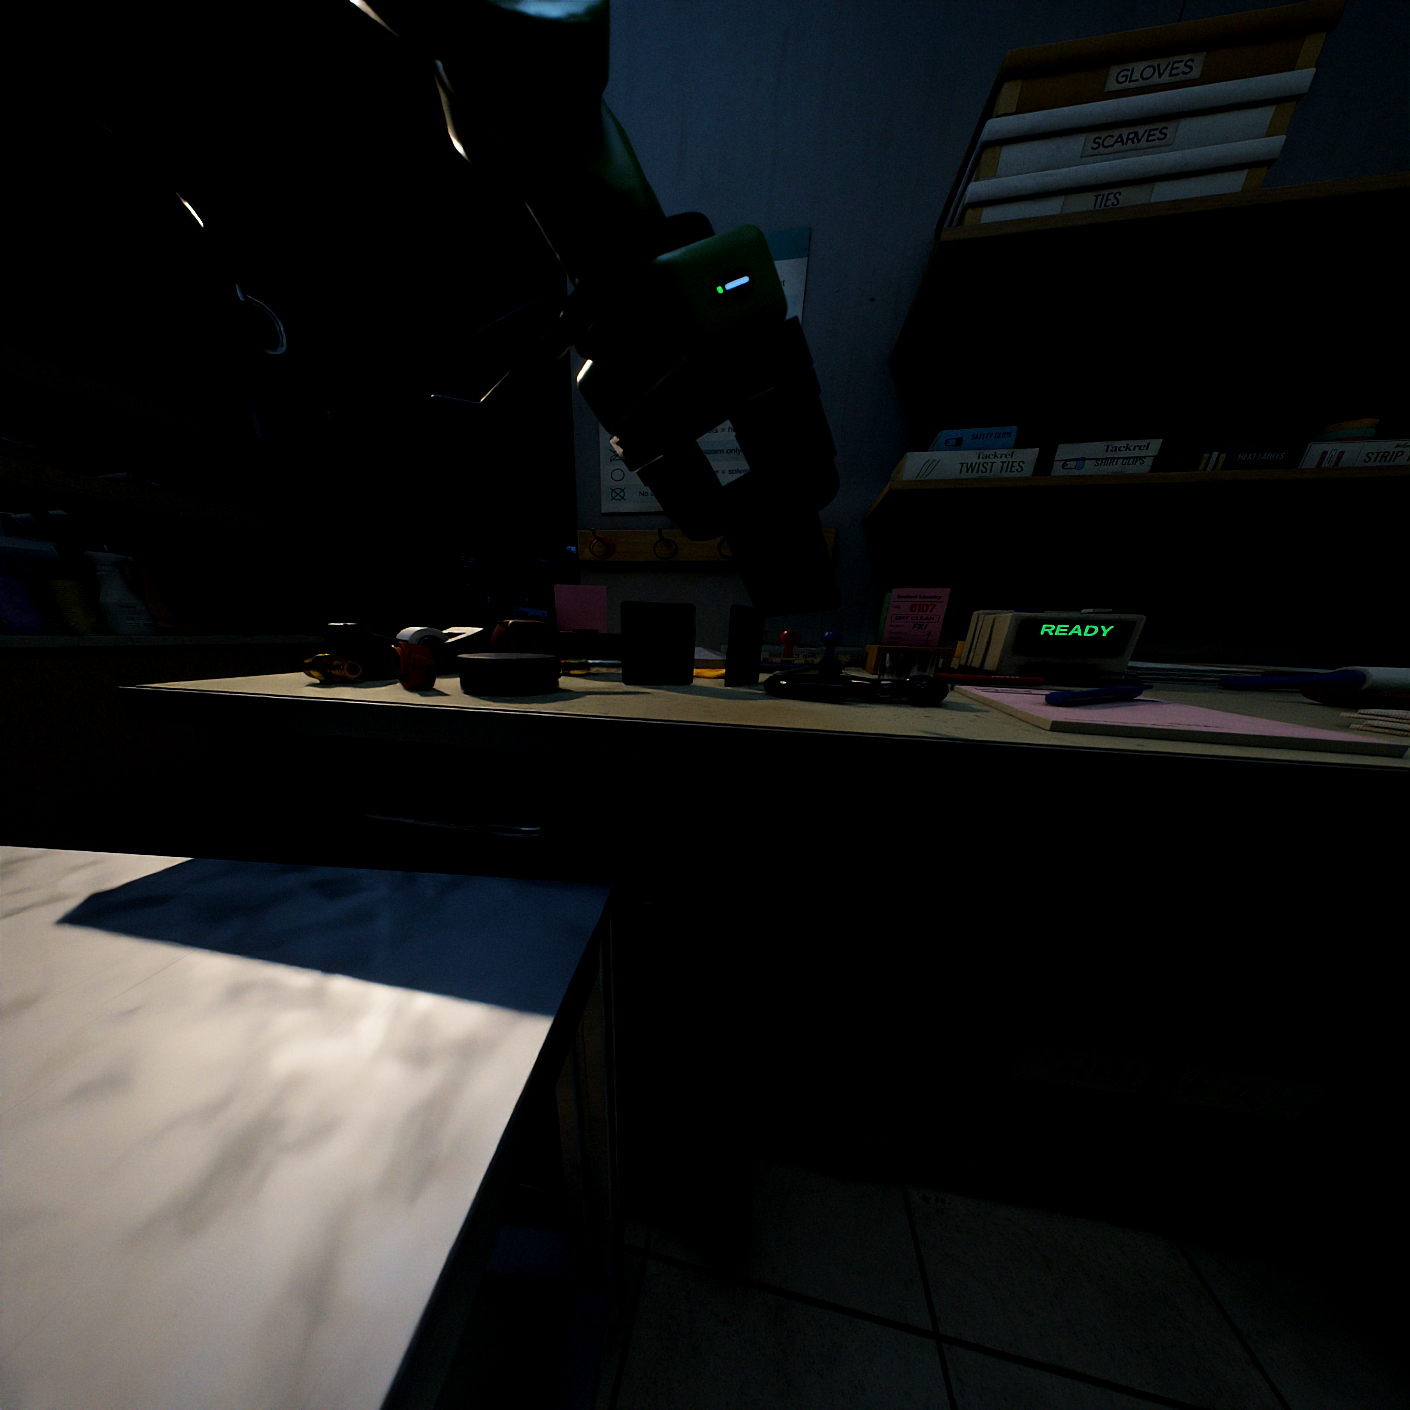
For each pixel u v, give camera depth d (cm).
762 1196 57.2
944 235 51.2
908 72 63.0
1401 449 56.6
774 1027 35.8
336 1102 15.5
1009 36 60.2
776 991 34.4
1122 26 58.2
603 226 14.7
